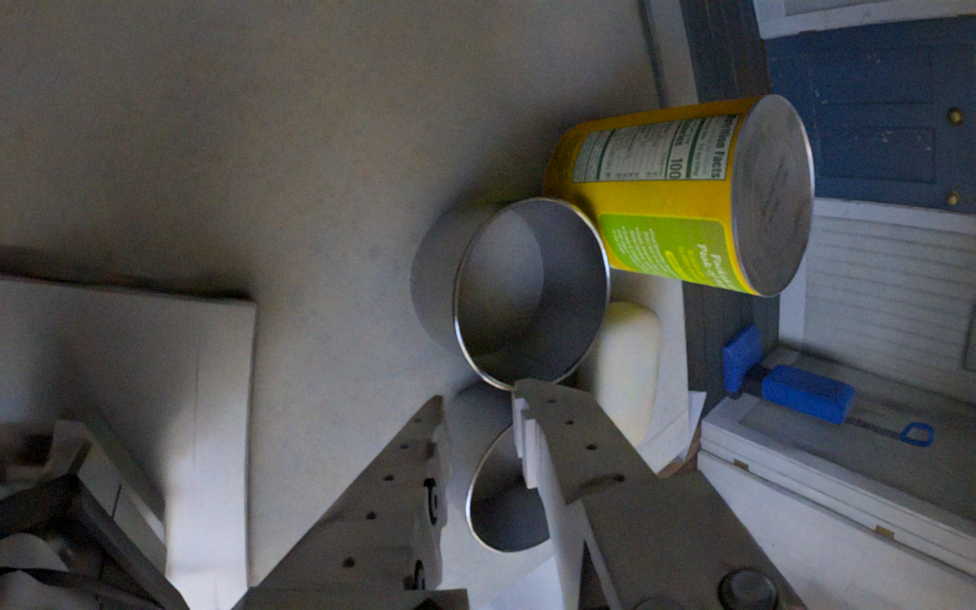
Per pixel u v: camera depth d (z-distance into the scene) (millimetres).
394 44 157
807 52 1688
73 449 91
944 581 1116
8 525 56
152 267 131
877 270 1844
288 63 139
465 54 173
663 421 310
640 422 243
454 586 272
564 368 184
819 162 1908
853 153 1732
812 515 1667
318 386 174
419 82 167
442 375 204
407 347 192
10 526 56
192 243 137
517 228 207
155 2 108
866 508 1445
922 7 1123
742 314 2180
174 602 84
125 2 102
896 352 1881
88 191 113
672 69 235
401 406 196
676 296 285
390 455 82
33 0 83
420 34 161
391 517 65
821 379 1869
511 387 168
